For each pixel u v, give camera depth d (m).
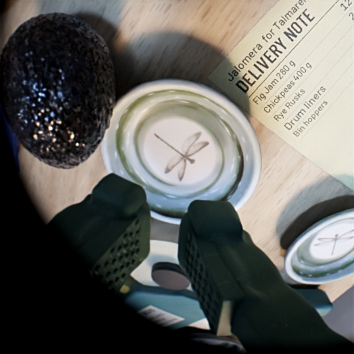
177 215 0.137
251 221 0.173
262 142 0.167
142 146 0.137
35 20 0.076
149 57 0.141
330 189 0.188
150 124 0.137
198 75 0.151
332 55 0.173
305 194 0.182
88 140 0.086
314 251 0.184
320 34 0.169
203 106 0.143
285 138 0.171
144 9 0.137
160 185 0.142
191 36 0.147
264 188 0.172
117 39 0.134
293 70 0.167
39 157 0.071
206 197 0.149
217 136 0.149
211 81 0.154
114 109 0.117
